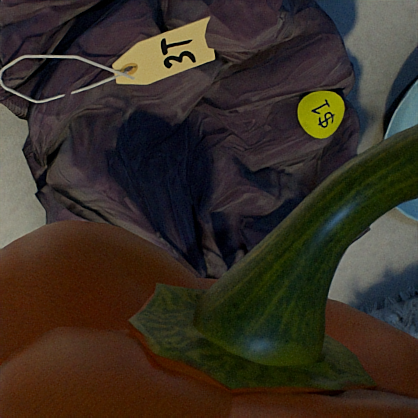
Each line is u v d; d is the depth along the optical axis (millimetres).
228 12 387
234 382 108
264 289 118
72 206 442
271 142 460
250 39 394
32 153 450
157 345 114
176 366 111
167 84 424
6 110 435
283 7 401
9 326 122
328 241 120
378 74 506
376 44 495
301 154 471
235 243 476
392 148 119
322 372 118
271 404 103
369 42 493
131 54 390
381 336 132
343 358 124
